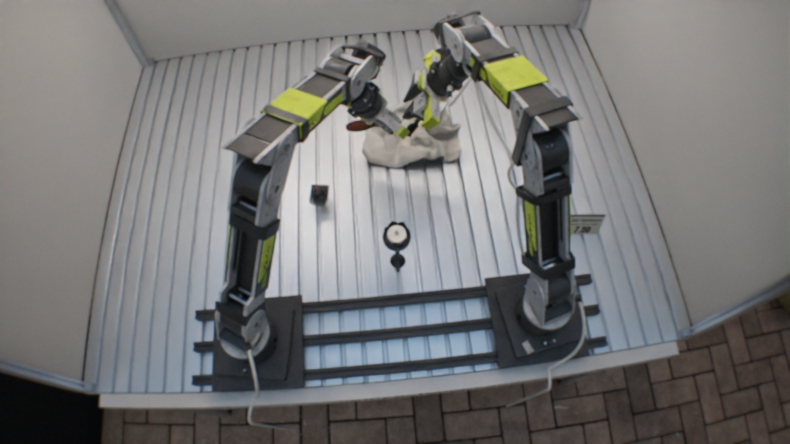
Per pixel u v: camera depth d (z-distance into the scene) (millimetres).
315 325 939
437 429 1623
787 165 616
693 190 886
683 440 1557
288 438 1614
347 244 1019
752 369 1659
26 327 734
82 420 1491
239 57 1287
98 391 885
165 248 1021
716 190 809
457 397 1673
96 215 1020
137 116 1202
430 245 1014
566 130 647
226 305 750
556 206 735
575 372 887
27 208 772
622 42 1095
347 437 1615
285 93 697
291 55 1282
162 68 1282
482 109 1180
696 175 870
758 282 704
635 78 1061
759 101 660
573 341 877
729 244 782
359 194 1074
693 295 909
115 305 960
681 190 929
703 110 820
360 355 911
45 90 833
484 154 1118
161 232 1044
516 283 944
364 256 1005
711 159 815
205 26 1215
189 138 1160
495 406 1655
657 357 892
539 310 800
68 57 912
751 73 668
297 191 1081
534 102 628
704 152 835
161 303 962
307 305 938
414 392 880
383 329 913
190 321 944
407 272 987
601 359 897
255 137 628
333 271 991
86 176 986
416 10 1253
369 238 1024
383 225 1038
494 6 1257
